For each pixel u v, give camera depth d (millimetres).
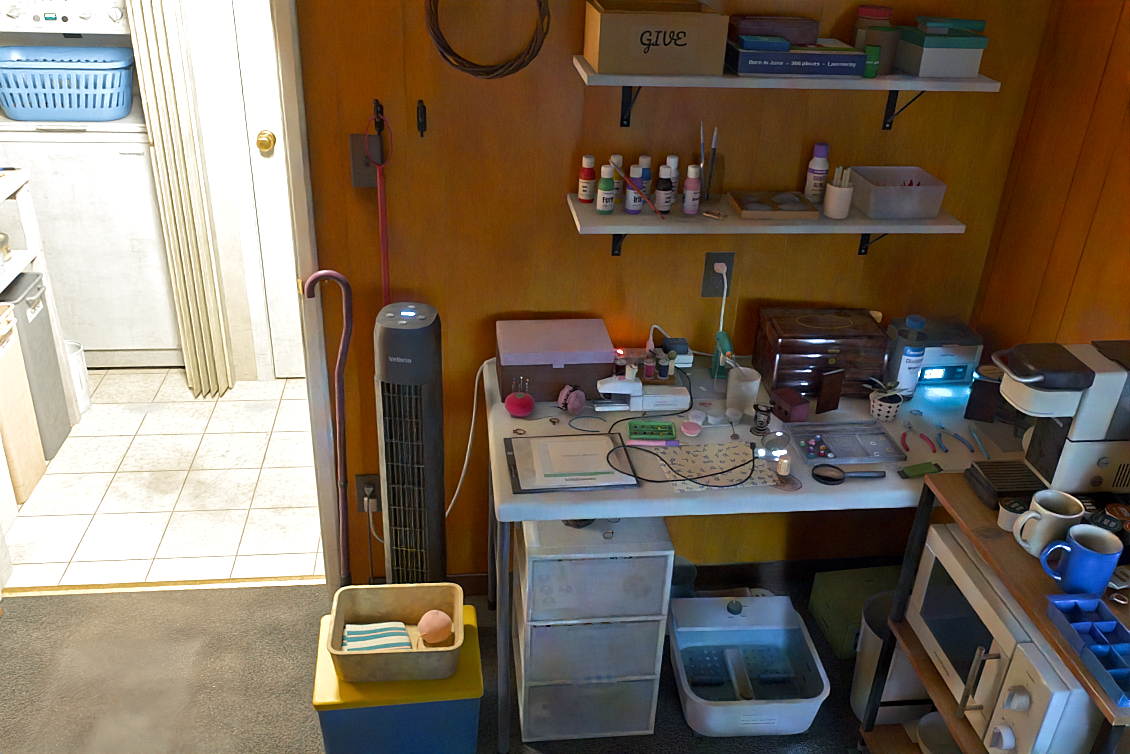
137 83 3660
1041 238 2170
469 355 2368
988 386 2139
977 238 2368
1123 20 1896
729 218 2085
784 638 2515
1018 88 2200
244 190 3386
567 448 2004
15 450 2932
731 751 2272
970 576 1777
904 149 2239
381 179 2106
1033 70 2184
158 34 2996
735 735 2277
